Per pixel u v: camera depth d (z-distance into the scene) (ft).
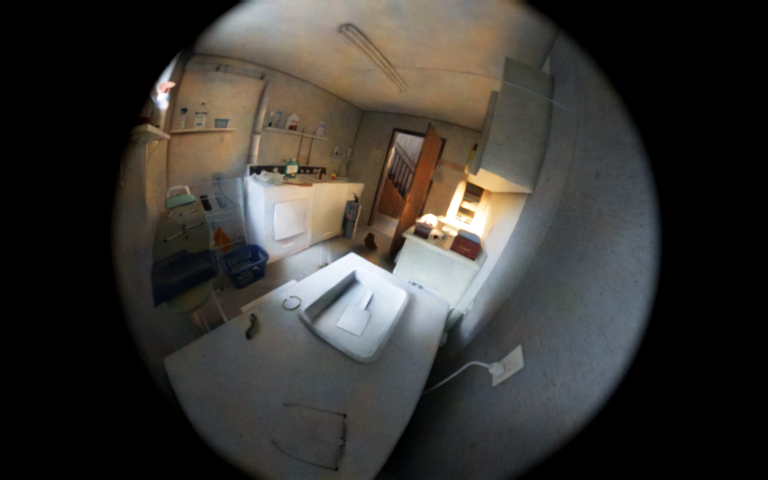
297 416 0.594
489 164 2.001
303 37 1.970
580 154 0.694
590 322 0.349
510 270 1.802
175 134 1.698
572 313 0.526
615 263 0.291
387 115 8.934
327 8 1.004
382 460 0.421
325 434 0.538
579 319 0.445
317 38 2.131
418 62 3.088
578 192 0.751
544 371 0.486
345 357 1.184
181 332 1.041
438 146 7.848
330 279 2.039
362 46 2.460
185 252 1.125
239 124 3.893
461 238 3.518
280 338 1.118
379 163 10.148
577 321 0.454
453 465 0.346
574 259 0.687
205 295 0.945
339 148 9.615
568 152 0.901
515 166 1.820
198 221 1.772
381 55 3.048
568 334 0.476
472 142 7.379
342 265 2.378
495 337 1.344
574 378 0.246
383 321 1.659
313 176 7.132
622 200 0.258
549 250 1.070
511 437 0.283
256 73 2.860
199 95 1.717
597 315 0.318
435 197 9.220
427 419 1.270
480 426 0.572
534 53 0.928
